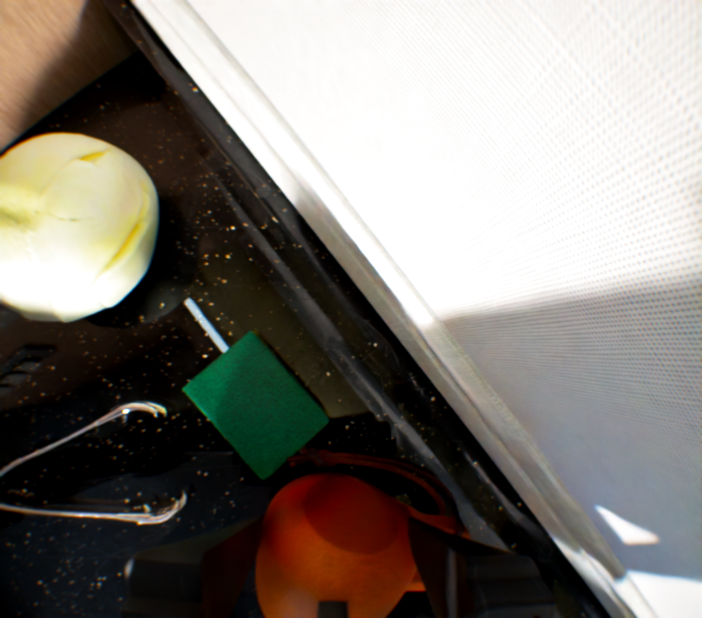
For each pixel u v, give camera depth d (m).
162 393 0.278
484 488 0.225
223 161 0.242
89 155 0.205
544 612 0.130
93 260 0.205
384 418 0.291
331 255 0.225
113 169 0.210
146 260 0.242
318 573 0.189
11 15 0.195
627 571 0.121
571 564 0.226
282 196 0.224
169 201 0.287
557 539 0.207
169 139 0.290
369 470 0.288
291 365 0.288
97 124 0.286
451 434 0.224
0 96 0.240
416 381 0.224
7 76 0.231
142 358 0.278
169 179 0.288
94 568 0.265
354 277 0.206
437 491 0.291
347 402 0.290
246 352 0.262
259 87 0.121
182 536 0.273
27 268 0.189
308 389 0.288
